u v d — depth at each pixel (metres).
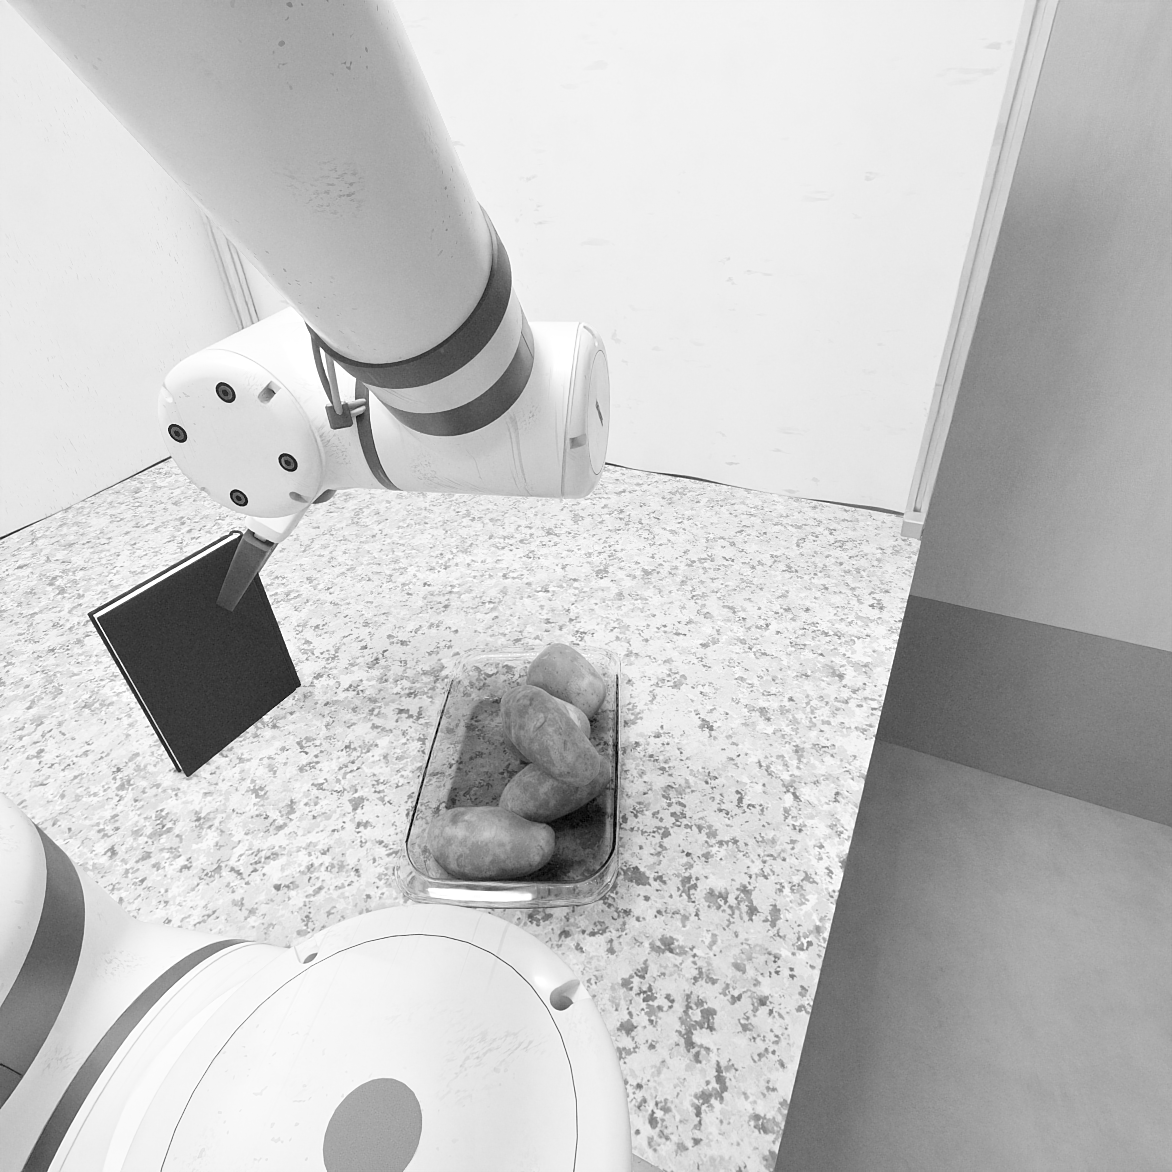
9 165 1.051
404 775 0.711
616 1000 0.529
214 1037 0.245
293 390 0.389
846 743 0.715
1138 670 1.429
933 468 0.973
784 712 0.753
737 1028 0.509
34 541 1.132
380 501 1.181
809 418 1.045
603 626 0.885
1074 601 1.415
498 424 0.369
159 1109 0.229
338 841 0.653
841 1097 1.204
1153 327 1.130
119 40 0.163
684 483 1.177
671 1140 0.458
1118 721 1.506
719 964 0.546
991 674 1.582
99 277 1.196
